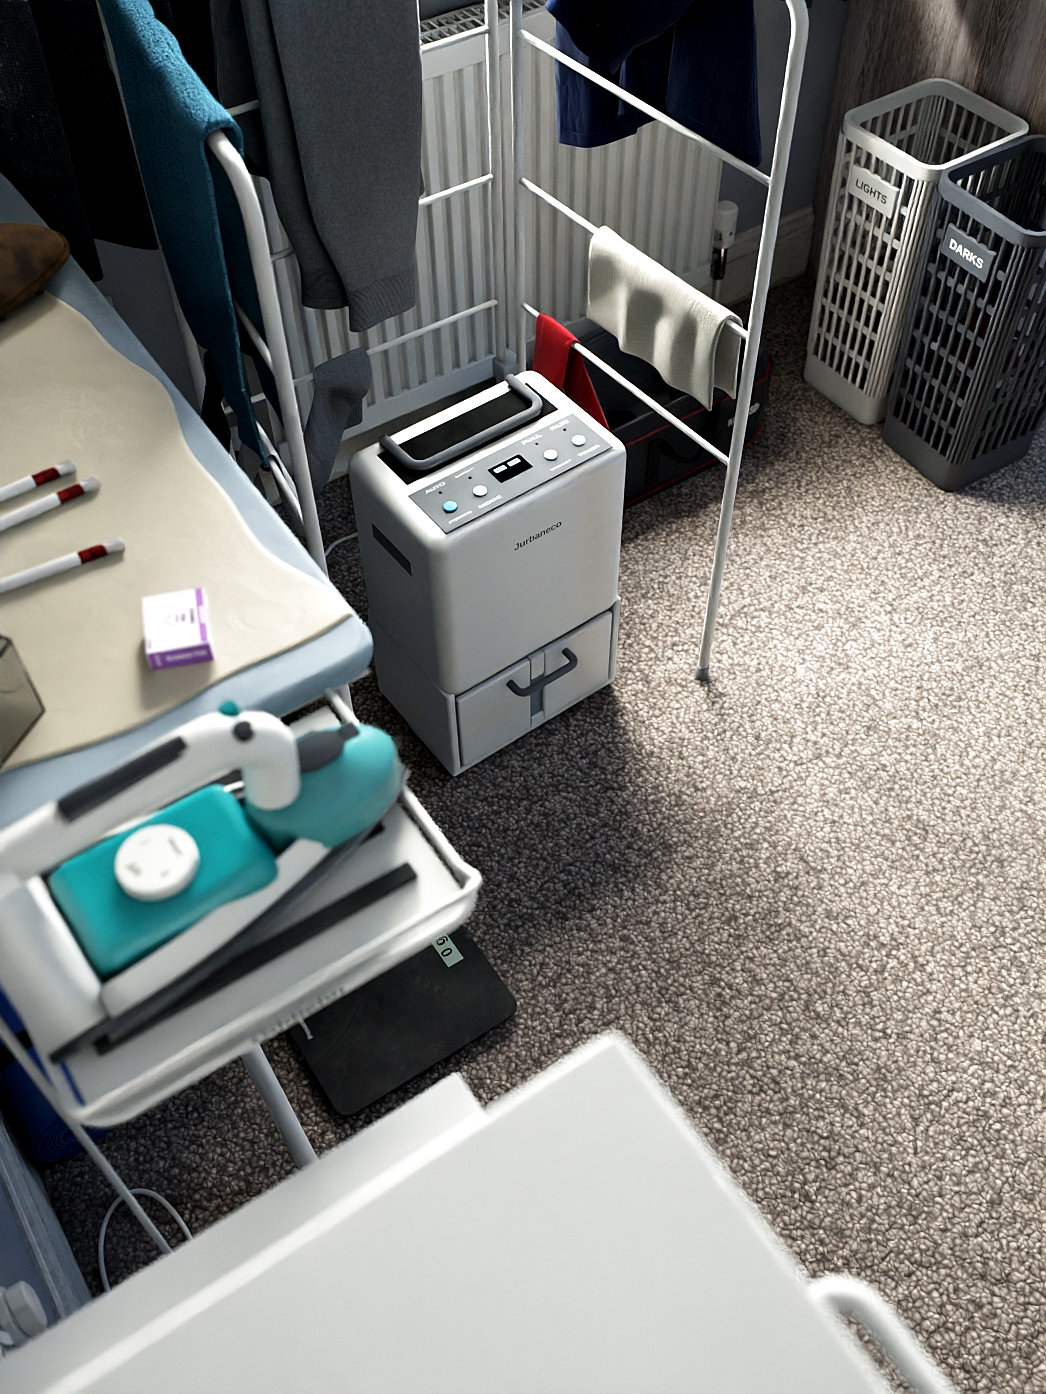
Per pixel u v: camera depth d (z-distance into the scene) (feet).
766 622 7.065
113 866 2.589
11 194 4.340
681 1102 5.439
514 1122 1.377
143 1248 5.108
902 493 7.670
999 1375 4.794
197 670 3.064
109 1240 5.128
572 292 7.485
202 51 5.293
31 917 2.296
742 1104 5.431
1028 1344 4.857
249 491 3.442
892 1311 4.933
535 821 6.301
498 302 6.454
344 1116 5.421
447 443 5.521
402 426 7.834
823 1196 5.197
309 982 2.527
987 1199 5.182
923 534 7.460
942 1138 5.333
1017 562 7.315
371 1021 5.594
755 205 8.389
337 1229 1.313
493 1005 5.632
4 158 4.908
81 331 3.869
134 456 3.530
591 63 5.179
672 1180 1.338
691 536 7.474
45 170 4.867
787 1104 5.428
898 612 7.097
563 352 6.278
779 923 5.946
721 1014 5.677
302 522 4.572
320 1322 1.260
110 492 3.444
